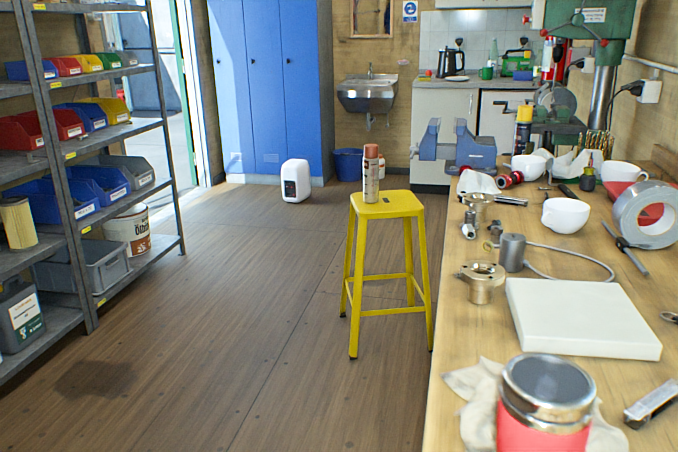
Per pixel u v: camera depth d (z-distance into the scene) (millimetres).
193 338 2450
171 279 3011
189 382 2154
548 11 2073
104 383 2159
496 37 4284
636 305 955
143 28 8124
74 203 2613
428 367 2214
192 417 1965
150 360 2299
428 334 2282
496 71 4119
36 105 2097
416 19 4375
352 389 2094
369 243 3430
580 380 499
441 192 4323
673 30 1813
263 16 4140
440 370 792
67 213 2312
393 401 2024
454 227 1320
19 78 2221
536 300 919
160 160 5563
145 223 3029
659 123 1886
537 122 2241
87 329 2477
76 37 2929
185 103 4411
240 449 1814
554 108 2259
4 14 2465
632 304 901
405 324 2525
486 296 962
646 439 657
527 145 1804
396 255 3251
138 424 1936
